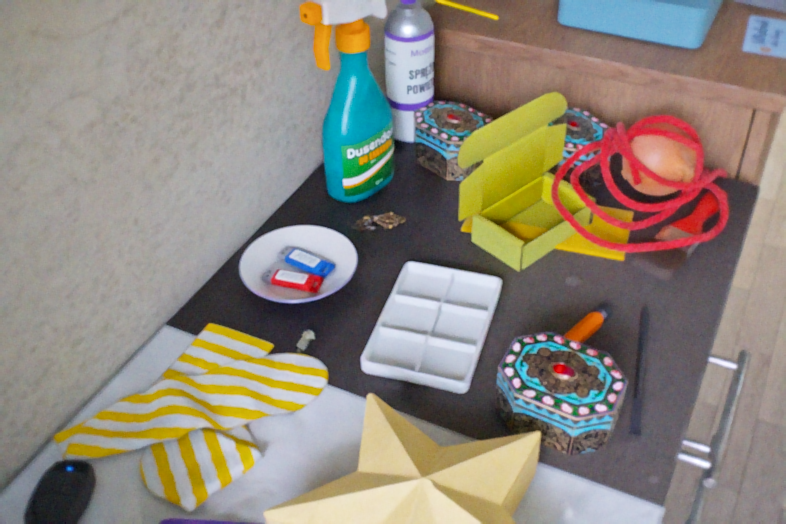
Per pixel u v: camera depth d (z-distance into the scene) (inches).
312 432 27.51
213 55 29.93
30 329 25.56
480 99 43.43
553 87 41.20
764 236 78.94
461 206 32.72
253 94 32.80
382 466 23.69
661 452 26.59
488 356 29.82
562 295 32.02
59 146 24.64
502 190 34.04
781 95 36.29
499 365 26.77
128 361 30.29
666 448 26.70
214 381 28.93
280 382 29.01
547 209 35.78
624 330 30.58
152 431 26.91
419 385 28.92
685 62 38.61
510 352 27.09
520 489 24.74
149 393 28.51
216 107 30.91
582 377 26.21
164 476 26.21
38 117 23.65
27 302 25.15
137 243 28.99
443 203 36.45
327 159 35.61
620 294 31.98
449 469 22.98
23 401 26.09
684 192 35.65
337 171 35.59
